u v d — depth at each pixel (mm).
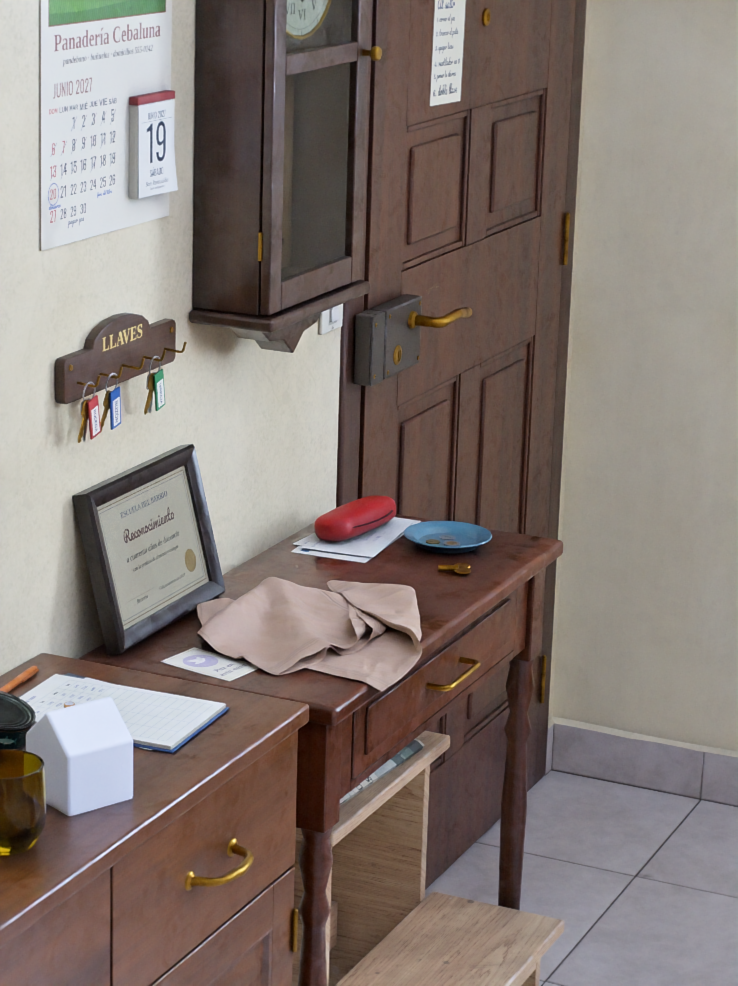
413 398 3904
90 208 2930
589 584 4686
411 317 3754
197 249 3177
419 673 3159
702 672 4633
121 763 2537
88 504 2985
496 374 4226
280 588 3182
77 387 2938
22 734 2659
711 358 4478
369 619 3129
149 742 2687
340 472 3694
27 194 2805
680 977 3995
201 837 2644
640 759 4722
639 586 4644
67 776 2499
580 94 4408
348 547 3463
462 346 4055
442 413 4021
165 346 3122
